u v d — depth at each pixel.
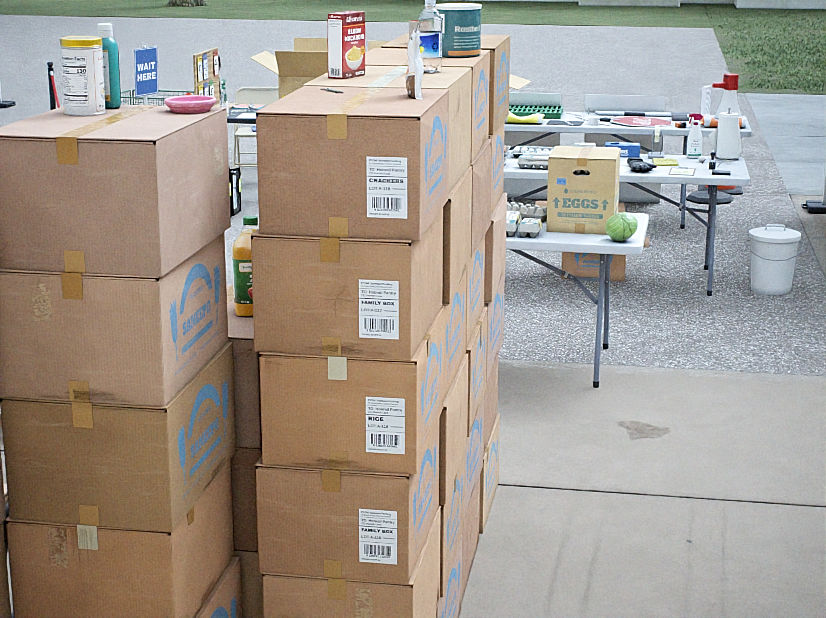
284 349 3.606
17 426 3.300
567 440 6.367
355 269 3.513
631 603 4.891
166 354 3.218
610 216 6.982
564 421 6.599
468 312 4.655
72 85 3.377
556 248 6.860
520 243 6.890
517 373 7.269
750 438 6.392
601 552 5.273
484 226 4.853
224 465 3.679
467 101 4.311
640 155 9.192
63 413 3.269
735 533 5.432
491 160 4.953
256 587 3.935
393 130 3.415
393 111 3.465
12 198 3.157
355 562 3.720
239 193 11.019
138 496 3.292
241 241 3.879
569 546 5.322
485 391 5.312
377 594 3.734
